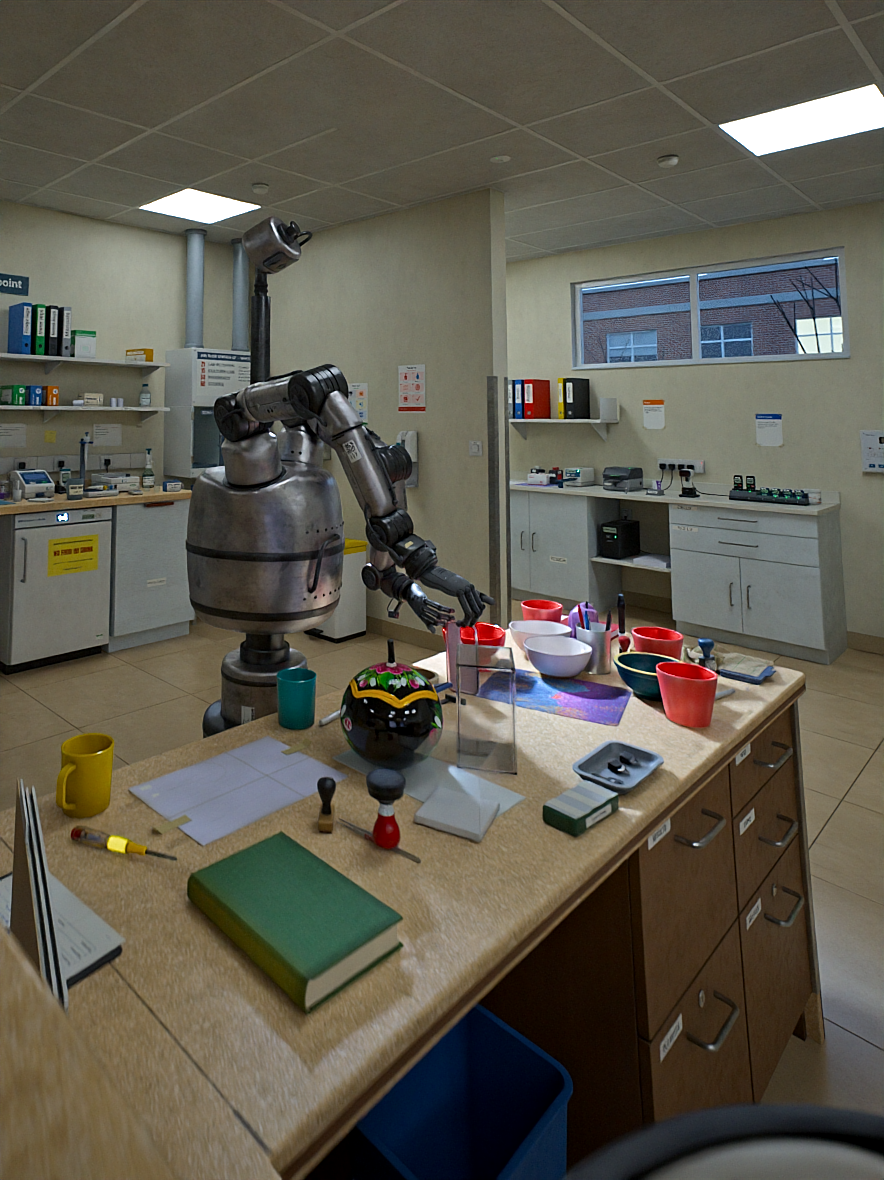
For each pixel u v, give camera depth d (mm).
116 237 5049
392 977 796
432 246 4518
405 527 1377
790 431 4714
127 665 4048
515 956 870
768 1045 1474
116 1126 217
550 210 4712
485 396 4179
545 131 3400
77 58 2722
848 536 4466
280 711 1426
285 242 1875
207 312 5535
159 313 5249
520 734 1396
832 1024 1727
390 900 919
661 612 5189
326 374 1443
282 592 1691
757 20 2441
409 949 837
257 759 1287
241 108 3167
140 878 959
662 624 4890
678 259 5281
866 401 4440
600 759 1281
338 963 781
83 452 4620
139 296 5146
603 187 4228
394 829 1020
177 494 4540
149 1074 684
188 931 863
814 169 3904
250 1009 754
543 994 1264
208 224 5100
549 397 5935
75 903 906
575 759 1296
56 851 1018
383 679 1252
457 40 2578
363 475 1381
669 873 1232
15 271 4556
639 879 1161
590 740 1372
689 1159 555
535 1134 1074
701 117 3221
